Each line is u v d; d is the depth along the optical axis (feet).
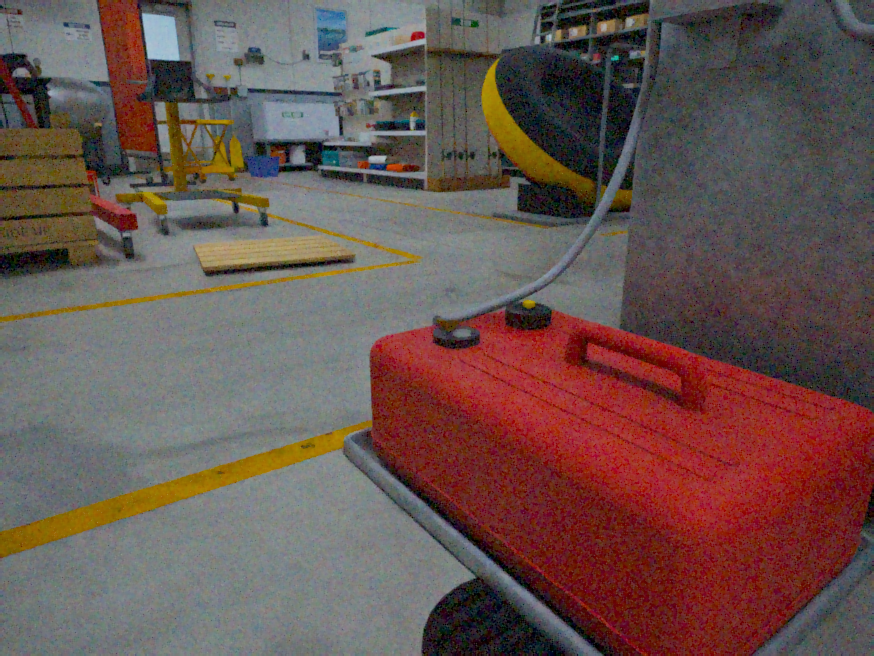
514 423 1.993
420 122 17.975
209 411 3.521
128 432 3.271
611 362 2.431
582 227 10.628
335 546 2.363
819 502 1.768
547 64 12.521
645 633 1.647
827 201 2.294
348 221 11.359
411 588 2.144
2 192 6.890
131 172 19.845
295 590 2.134
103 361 4.301
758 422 1.922
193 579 2.187
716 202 2.655
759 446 1.773
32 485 2.775
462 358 2.473
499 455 2.054
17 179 6.942
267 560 2.285
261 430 3.294
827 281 2.343
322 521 2.517
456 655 1.857
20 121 22.121
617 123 12.985
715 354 2.787
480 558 2.160
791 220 2.412
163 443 3.154
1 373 4.082
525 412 2.003
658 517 1.548
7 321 5.226
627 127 12.802
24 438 3.206
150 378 4.000
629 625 1.691
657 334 3.029
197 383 3.919
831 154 2.255
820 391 2.436
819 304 2.381
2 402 3.638
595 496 1.712
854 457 1.867
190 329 5.013
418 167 19.132
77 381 3.950
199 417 3.446
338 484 2.784
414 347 2.602
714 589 1.500
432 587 2.149
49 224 7.230
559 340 2.692
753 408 2.021
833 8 2.094
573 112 12.501
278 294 6.122
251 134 27.071
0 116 21.749
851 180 2.216
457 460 2.280
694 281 2.810
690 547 1.482
